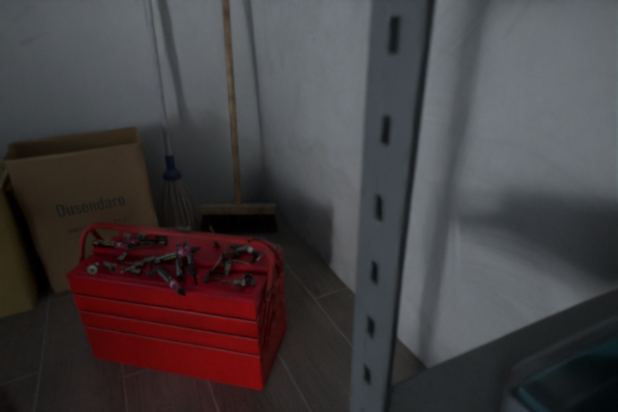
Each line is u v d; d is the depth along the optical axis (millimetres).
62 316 1145
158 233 889
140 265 889
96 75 1335
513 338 345
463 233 752
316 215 1325
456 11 660
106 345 969
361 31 900
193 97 1492
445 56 699
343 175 1112
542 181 591
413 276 922
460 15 655
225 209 1469
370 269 231
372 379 258
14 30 1210
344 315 1116
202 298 821
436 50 712
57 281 1220
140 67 1380
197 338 879
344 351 1002
